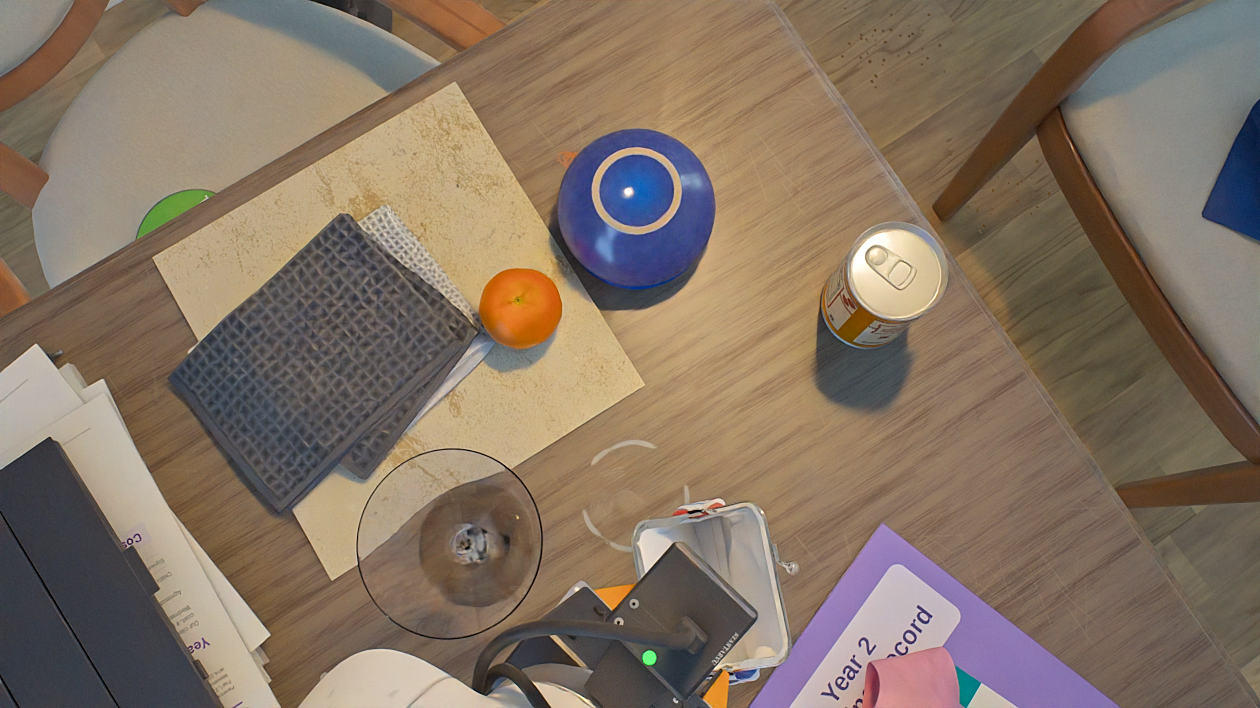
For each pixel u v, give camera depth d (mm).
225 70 1221
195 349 878
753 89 940
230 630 835
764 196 922
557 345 896
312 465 861
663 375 894
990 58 1747
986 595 862
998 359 897
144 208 1191
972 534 871
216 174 1197
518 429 883
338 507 872
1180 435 1637
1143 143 1209
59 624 820
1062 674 846
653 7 954
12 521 834
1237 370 1175
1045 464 881
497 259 909
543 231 913
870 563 862
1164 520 1614
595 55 945
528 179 925
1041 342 1663
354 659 419
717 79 941
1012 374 894
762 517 581
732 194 922
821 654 849
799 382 893
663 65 944
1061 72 1191
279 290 876
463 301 896
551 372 892
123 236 1186
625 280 870
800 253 913
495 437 882
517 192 920
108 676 814
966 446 884
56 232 1193
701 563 420
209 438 885
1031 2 1765
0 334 900
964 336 900
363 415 863
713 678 568
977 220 1698
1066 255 1688
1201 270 1185
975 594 862
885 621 853
